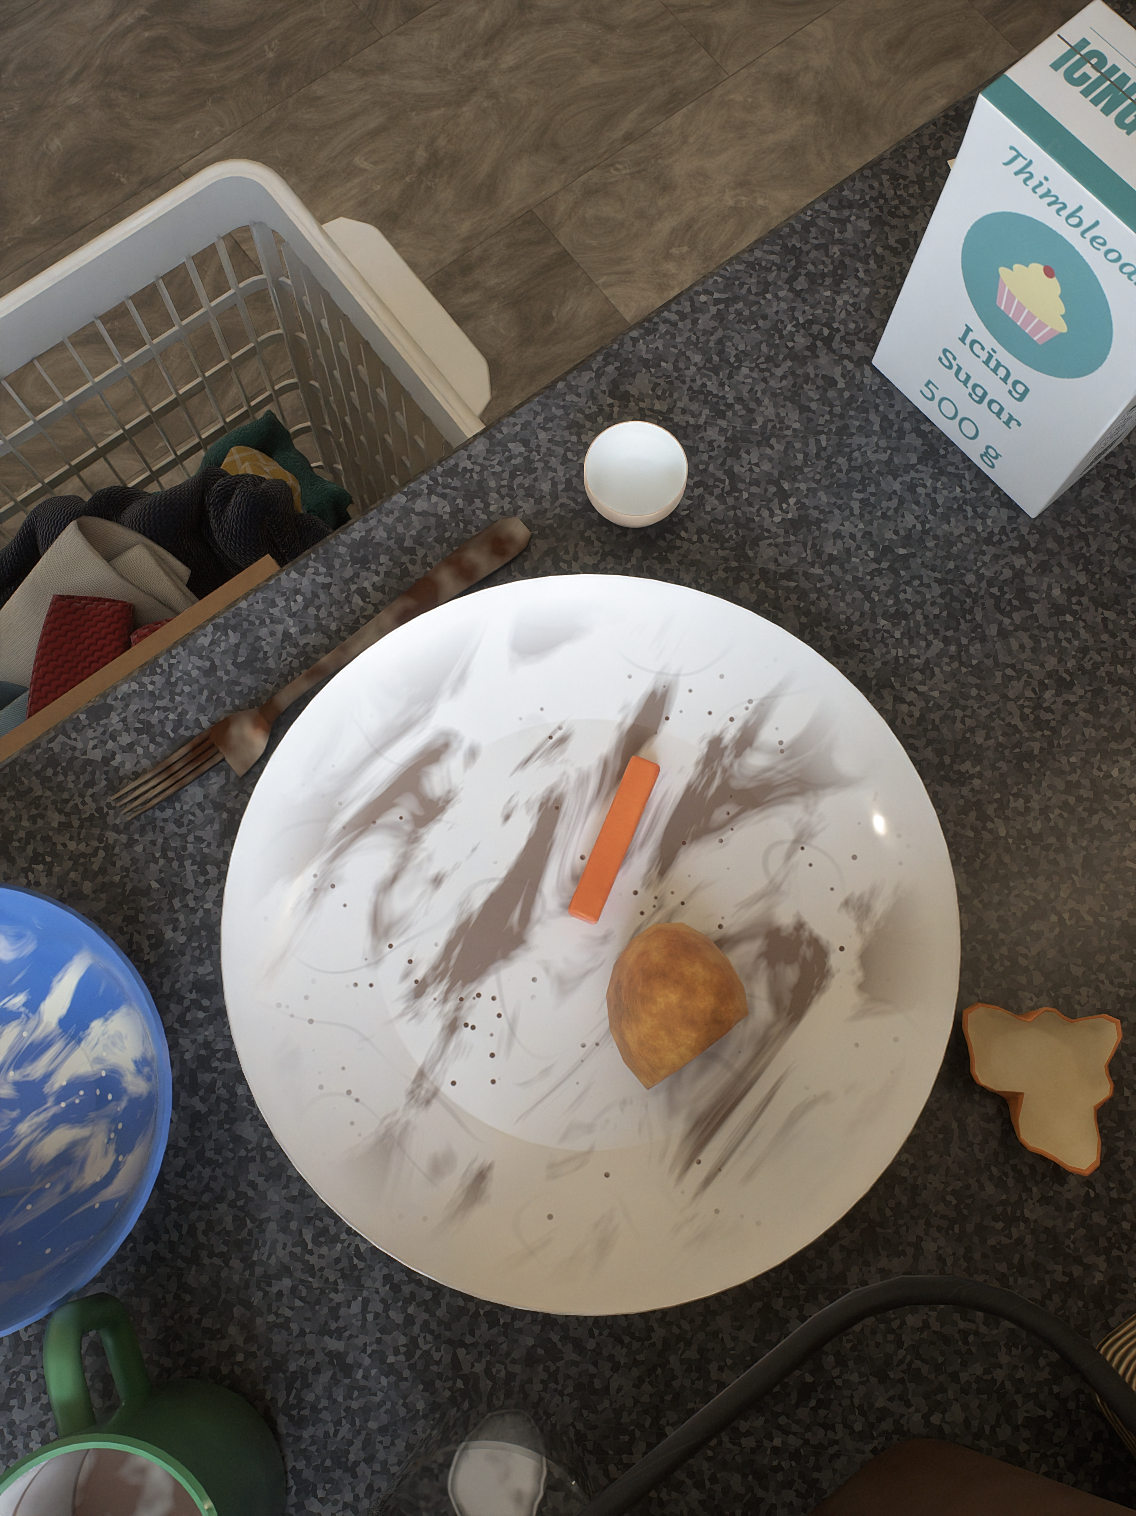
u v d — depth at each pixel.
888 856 0.513
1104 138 0.430
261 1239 0.512
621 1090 0.504
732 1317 0.505
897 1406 0.498
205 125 1.675
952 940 0.501
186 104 1.682
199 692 0.561
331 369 1.134
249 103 1.682
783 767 0.527
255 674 0.563
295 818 0.516
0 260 1.633
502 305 1.617
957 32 1.702
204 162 1.663
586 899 0.508
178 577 0.894
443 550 0.575
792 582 0.572
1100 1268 0.509
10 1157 0.512
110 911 0.541
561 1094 0.504
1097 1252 0.510
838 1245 0.511
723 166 1.659
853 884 0.515
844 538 0.576
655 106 1.679
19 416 1.586
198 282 1.036
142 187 1.655
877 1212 0.514
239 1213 0.514
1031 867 0.544
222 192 0.984
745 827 0.526
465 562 0.568
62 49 1.700
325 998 0.506
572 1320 0.505
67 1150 0.512
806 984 0.512
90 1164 0.506
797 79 1.687
